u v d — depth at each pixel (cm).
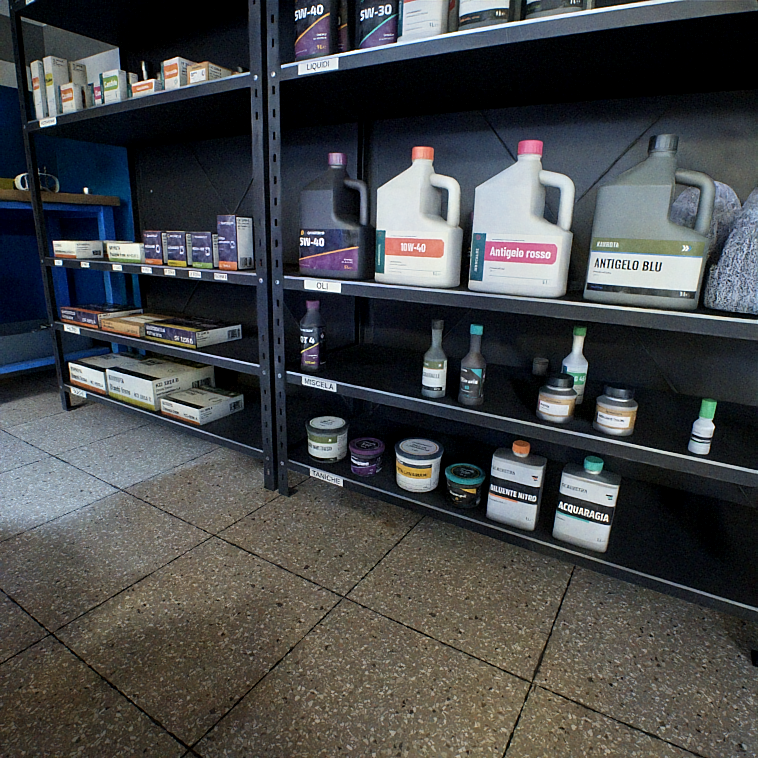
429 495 122.6
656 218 82.4
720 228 97.0
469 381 107.8
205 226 198.4
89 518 128.4
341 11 110.4
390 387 120.7
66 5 157.4
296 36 110.0
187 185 198.5
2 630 90.5
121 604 99.0
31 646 87.4
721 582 92.6
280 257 123.7
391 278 111.5
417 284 108.5
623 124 116.7
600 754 71.9
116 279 227.5
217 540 121.6
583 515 101.1
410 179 104.8
